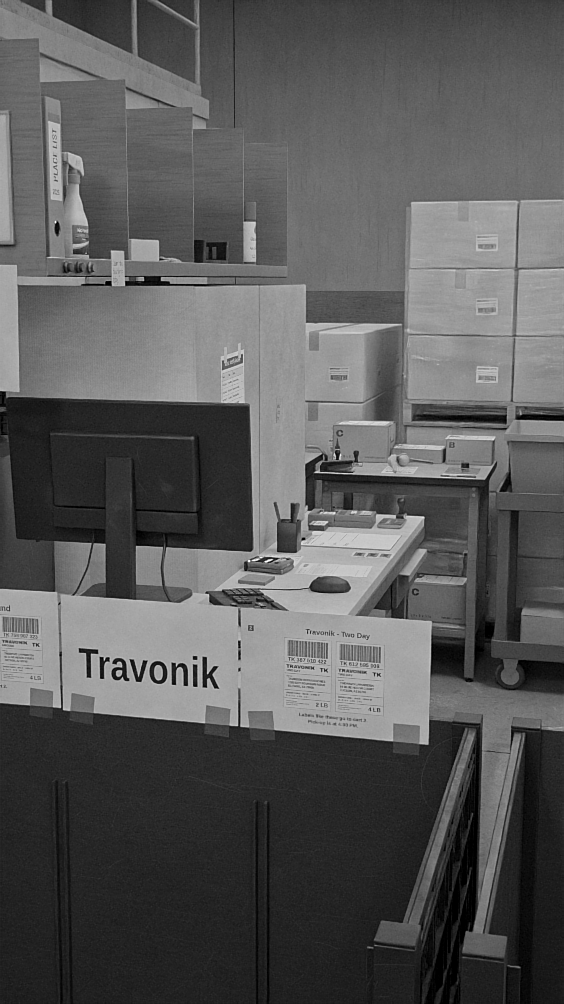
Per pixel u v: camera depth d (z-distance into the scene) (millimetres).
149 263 3018
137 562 3202
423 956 1726
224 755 2419
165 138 3352
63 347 3156
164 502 2678
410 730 2319
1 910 2596
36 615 2466
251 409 3576
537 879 2308
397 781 2343
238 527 2688
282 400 3911
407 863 2364
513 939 2118
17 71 2422
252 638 2365
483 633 6026
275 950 2460
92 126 2900
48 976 2594
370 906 2397
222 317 3270
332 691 2344
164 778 2458
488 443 5766
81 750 2492
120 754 2472
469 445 5787
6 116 2431
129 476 2661
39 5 21972
